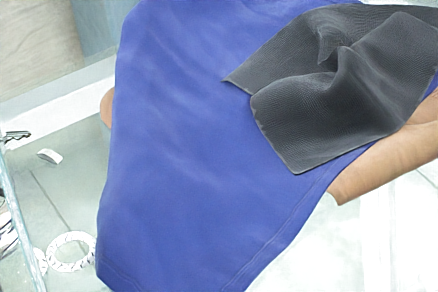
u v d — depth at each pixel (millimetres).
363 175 569
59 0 2018
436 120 598
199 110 633
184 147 606
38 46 2046
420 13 684
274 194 580
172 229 561
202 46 682
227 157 606
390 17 668
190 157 601
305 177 585
